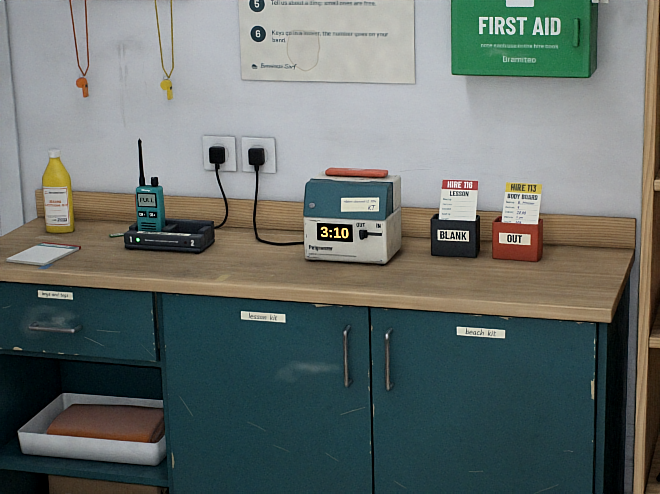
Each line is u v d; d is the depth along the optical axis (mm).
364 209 3227
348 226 3240
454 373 3068
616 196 3315
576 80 3271
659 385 3282
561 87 3285
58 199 3560
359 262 3261
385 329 3087
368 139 3449
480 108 3352
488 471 3106
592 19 3136
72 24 3541
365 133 3448
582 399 3002
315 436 3203
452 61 3218
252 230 3565
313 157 3501
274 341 3170
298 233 3527
